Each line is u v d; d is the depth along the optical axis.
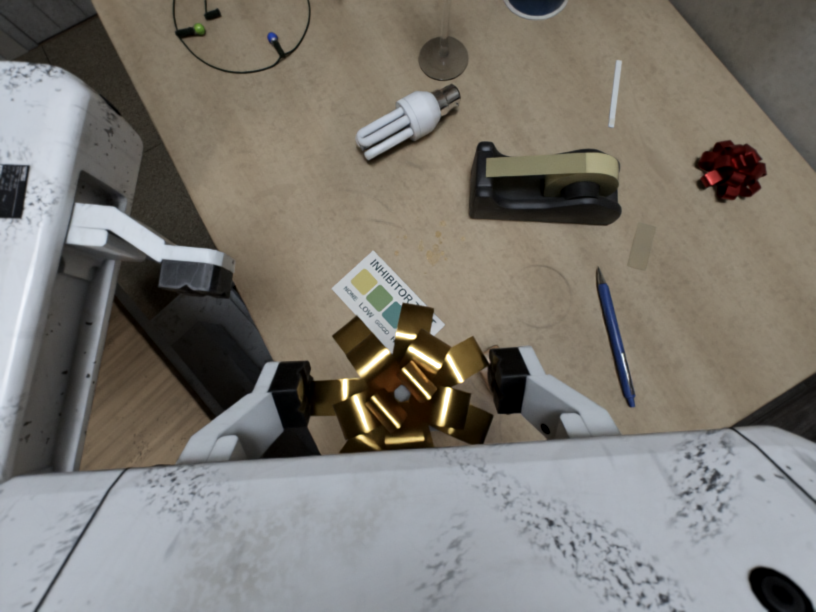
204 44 0.442
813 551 0.065
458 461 0.084
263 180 0.410
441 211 0.397
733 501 0.073
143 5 0.454
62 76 0.120
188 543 0.071
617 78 0.414
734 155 0.370
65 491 0.082
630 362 0.364
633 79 0.415
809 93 0.366
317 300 0.385
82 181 0.131
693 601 0.060
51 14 1.289
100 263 0.137
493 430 0.358
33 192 0.112
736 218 0.385
